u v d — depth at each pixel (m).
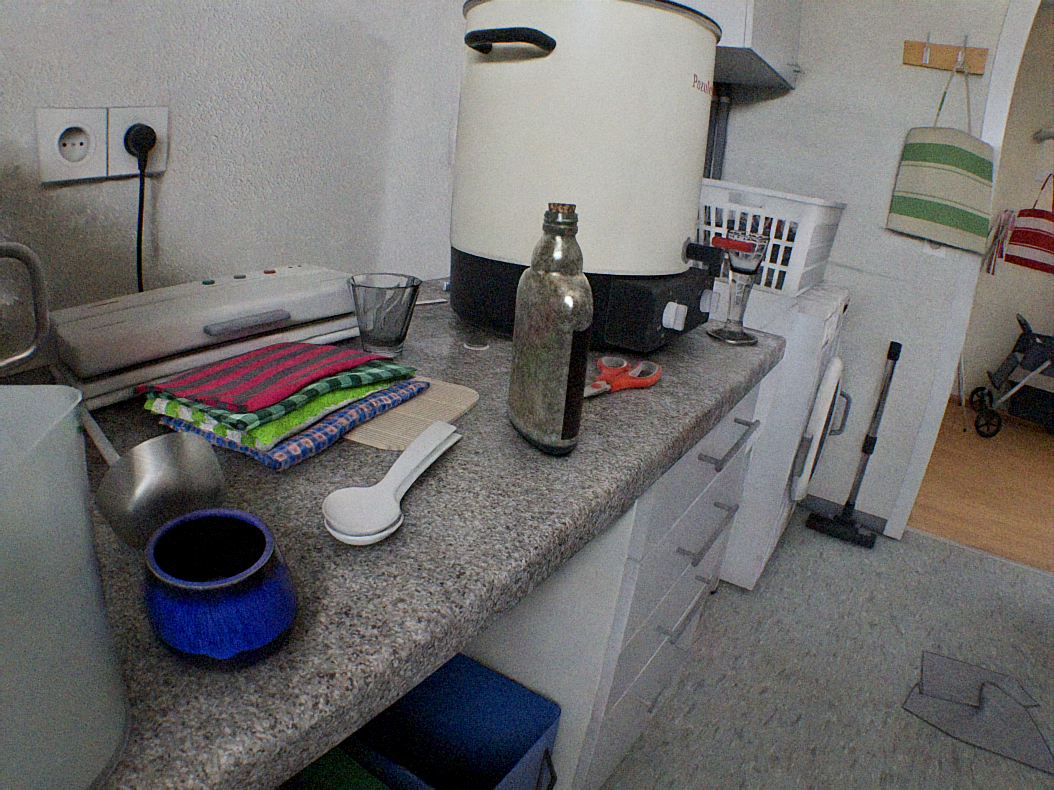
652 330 0.727
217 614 0.237
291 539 0.369
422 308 0.926
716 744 1.179
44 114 0.500
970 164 1.536
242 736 0.224
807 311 1.436
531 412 0.510
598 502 0.457
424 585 0.344
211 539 0.296
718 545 1.094
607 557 0.711
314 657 0.279
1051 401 3.005
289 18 0.722
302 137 0.813
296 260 0.872
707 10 1.361
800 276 1.481
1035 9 1.356
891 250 1.805
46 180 0.523
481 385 0.649
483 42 0.638
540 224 0.714
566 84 0.654
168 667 0.251
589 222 0.705
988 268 3.024
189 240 0.716
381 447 0.497
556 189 0.696
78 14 0.503
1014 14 1.383
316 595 0.323
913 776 1.046
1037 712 1.198
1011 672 1.321
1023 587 1.679
